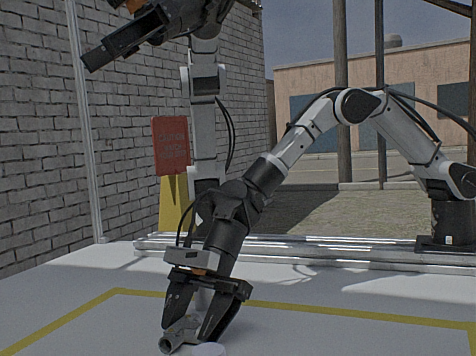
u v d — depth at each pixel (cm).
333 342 65.5
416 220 544.1
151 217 439.0
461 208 89.4
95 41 375.7
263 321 73.9
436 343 63.7
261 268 101.1
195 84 93.3
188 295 72.6
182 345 68.0
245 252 107.2
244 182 76.4
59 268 114.5
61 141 340.1
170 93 473.9
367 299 80.0
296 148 77.5
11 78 304.3
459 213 89.5
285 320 73.7
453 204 89.5
